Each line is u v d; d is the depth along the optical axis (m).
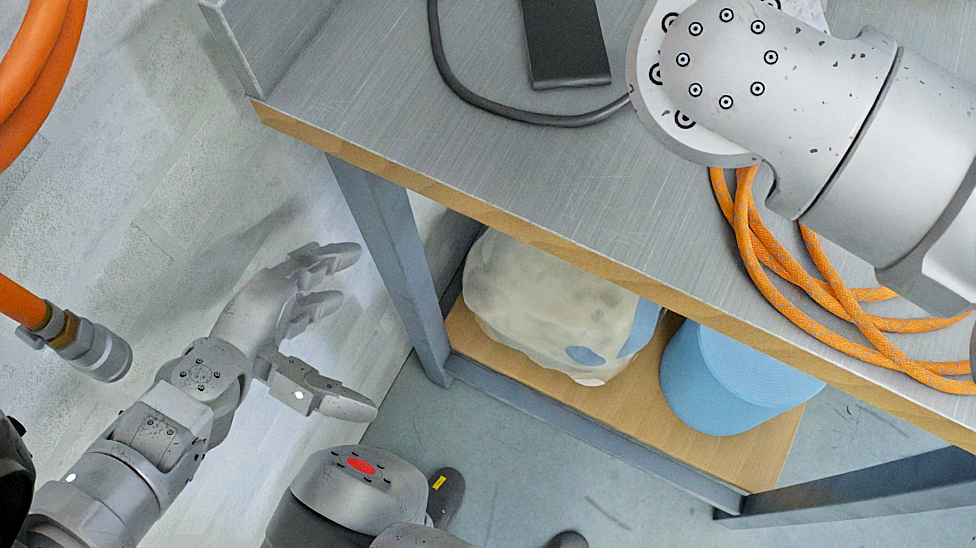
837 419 1.224
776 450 1.042
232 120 0.502
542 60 0.443
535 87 0.438
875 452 1.199
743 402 0.846
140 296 0.490
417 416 1.250
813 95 0.167
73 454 0.485
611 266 0.414
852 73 0.164
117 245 0.444
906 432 1.210
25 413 0.420
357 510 0.522
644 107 0.192
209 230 0.539
